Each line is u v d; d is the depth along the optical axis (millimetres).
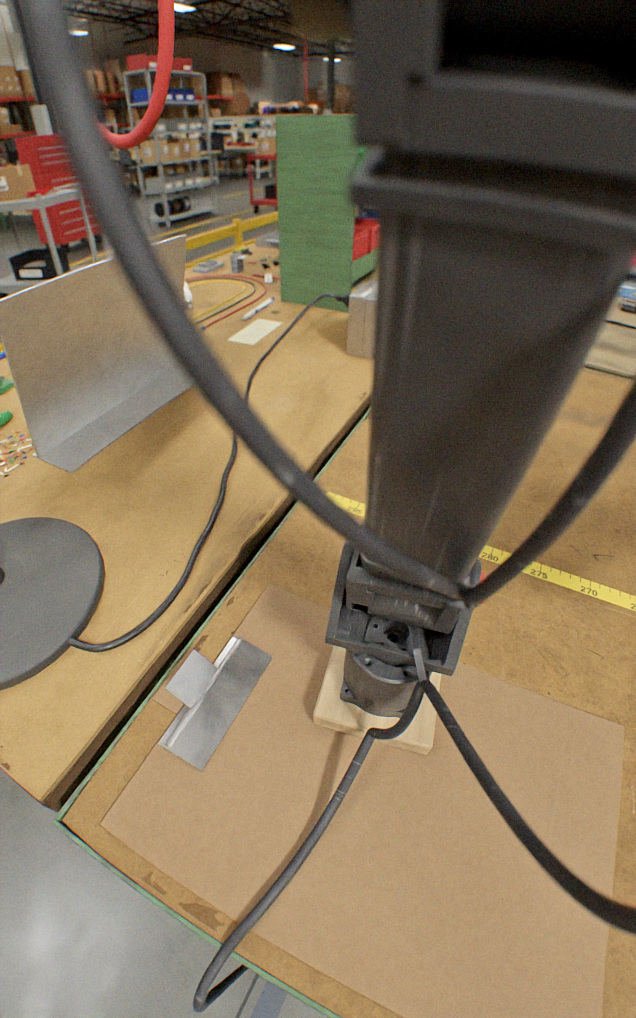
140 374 651
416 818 267
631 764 288
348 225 804
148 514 474
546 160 59
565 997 193
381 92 58
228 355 765
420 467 139
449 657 250
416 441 129
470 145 61
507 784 281
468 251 79
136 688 340
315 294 927
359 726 294
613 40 52
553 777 283
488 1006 193
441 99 57
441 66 62
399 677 261
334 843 257
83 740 300
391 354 106
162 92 453
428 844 256
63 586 378
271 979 205
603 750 294
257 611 384
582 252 73
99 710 318
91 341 527
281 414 623
